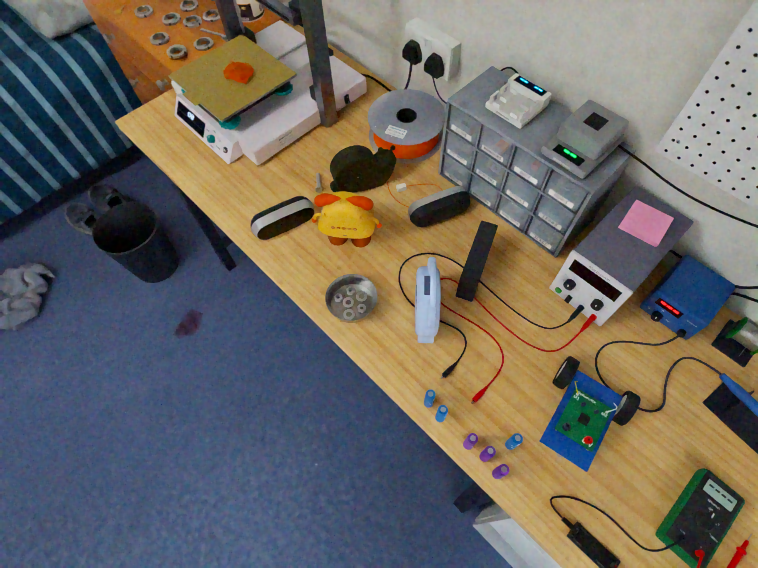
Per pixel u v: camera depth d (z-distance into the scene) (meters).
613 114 0.878
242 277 1.984
